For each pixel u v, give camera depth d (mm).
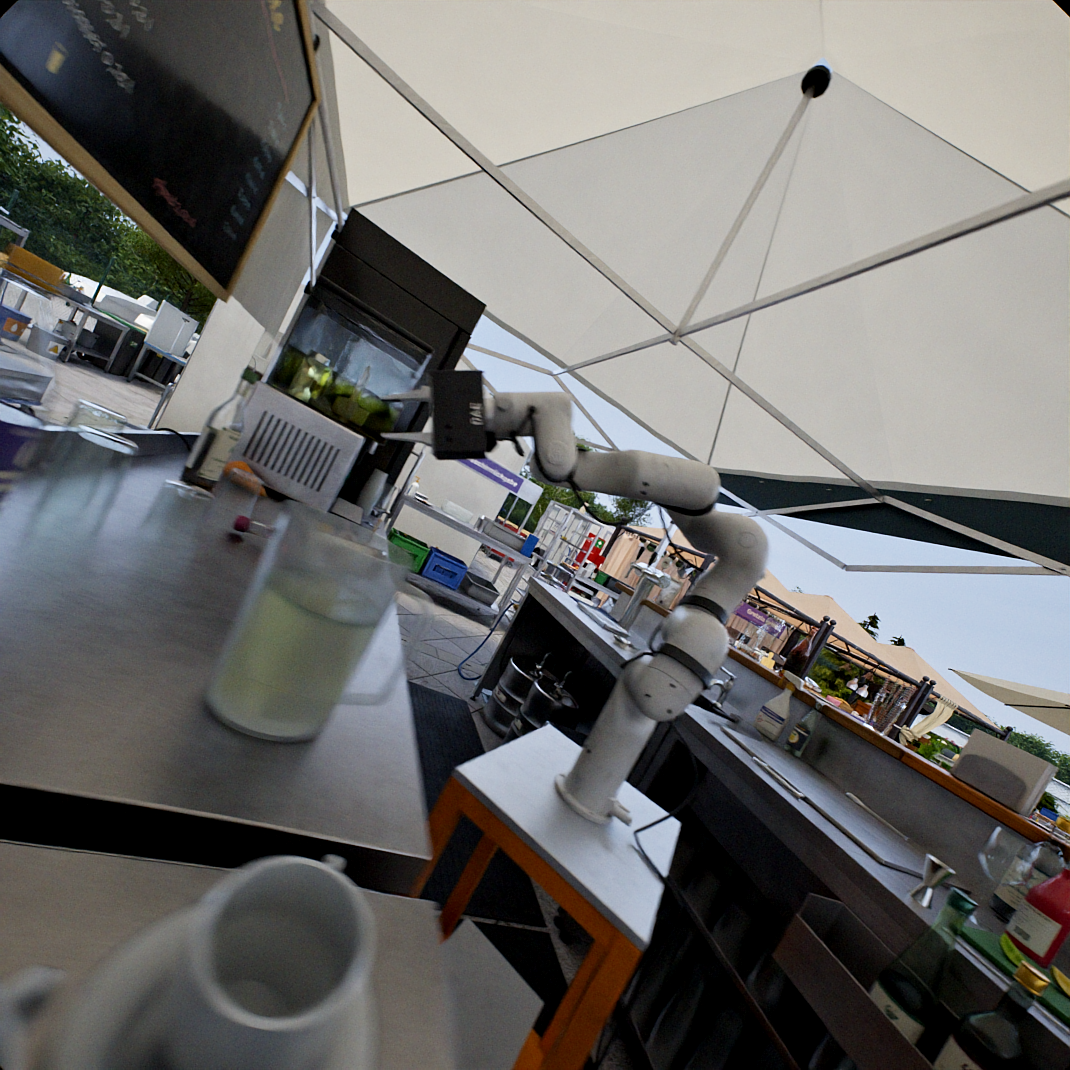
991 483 2008
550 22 1530
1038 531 1866
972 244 1682
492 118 1929
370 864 398
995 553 1943
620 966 636
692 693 770
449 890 1560
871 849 1103
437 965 330
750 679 2171
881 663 9195
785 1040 1045
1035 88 1171
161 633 521
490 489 6829
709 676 764
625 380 3168
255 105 1162
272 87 1197
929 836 1450
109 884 280
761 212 2210
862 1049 819
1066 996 870
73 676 407
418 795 484
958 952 847
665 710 769
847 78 1758
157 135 907
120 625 500
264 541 991
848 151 1861
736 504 3296
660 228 2354
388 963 315
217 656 533
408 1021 291
